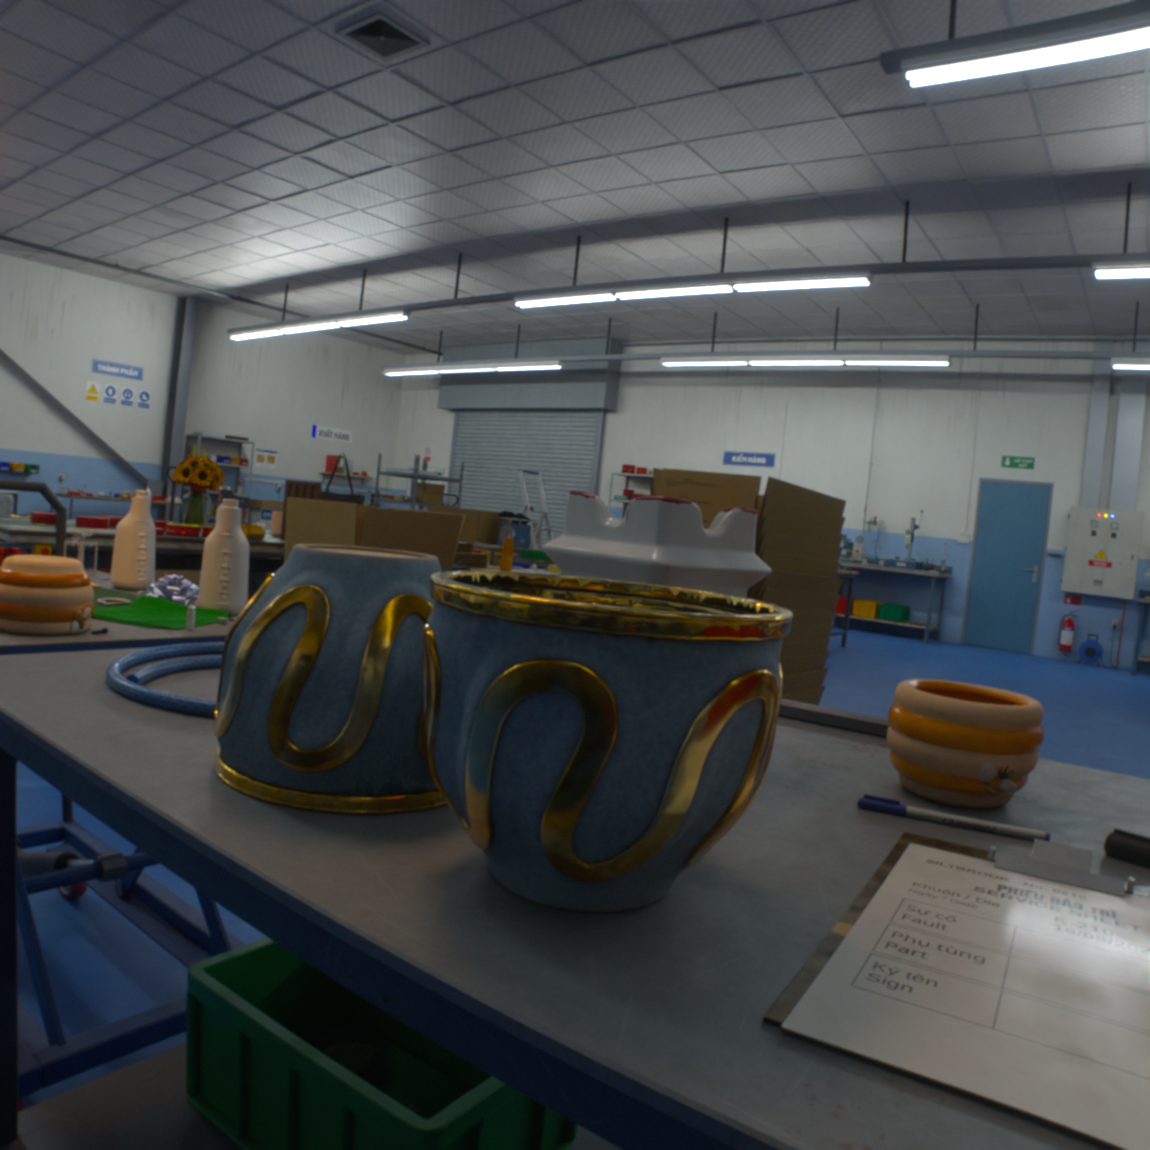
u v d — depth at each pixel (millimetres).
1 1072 884
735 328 11558
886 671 7247
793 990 387
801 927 463
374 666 574
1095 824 686
